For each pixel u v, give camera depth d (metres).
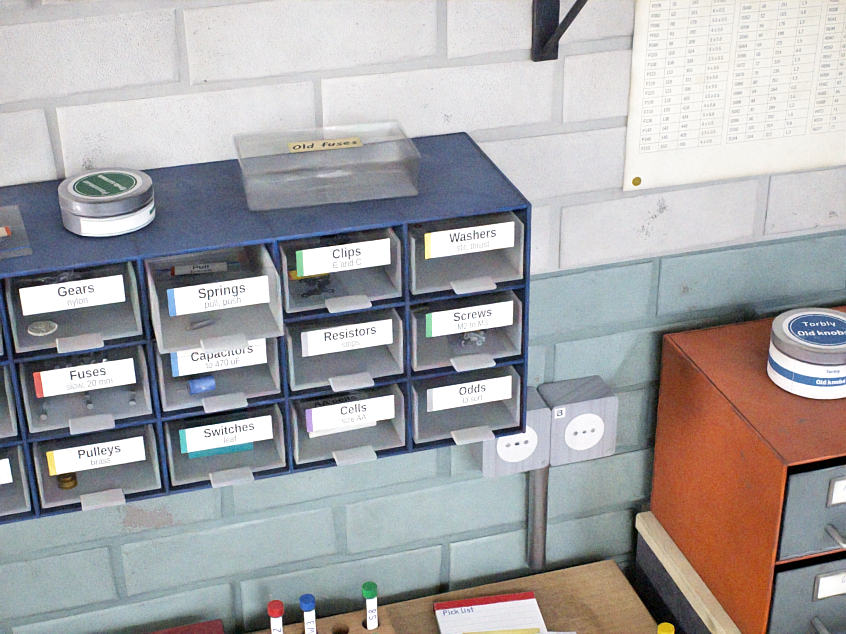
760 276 1.457
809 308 1.351
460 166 1.207
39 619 1.397
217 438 1.146
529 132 1.309
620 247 1.391
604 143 1.332
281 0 1.183
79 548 1.373
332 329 1.131
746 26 1.317
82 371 1.084
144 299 1.075
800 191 1.423
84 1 1.138
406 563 1.493
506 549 1.525
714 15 1.302
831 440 1.239
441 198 1.147
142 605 1.421
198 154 1.222
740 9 1.307
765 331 1.415
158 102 1.191
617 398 1.417
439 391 1.187
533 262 1.370
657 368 1.473
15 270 1.039
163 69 1.181
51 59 1.150
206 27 1.174
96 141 1.190
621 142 1.336
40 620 1.398
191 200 1.150
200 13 1.167
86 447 1.115
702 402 1.346
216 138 1.220
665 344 1.410
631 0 1.274
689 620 1.422
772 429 1.256
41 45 1.143
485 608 1.447
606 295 1.412
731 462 1.305
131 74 1.175
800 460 1.212
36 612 1.388
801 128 1.386
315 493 1.420
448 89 1.262
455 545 1.502
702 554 1.398
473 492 1.478
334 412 1.167
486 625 1.424
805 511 1.240
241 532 1.416
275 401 1.150
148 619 1.431
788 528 1.244
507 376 1.201
